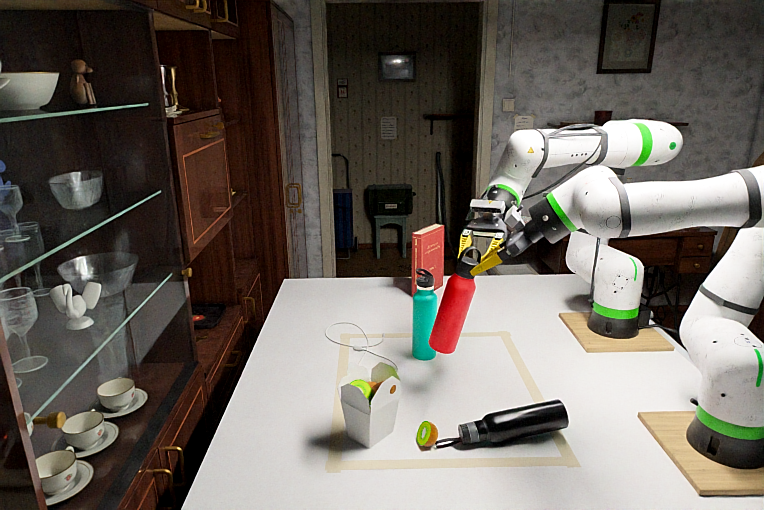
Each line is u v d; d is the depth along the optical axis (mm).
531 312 1936
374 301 2047
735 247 1242
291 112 2967
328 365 1591
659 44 3344
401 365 1586
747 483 1093
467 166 5253
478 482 1124
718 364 1127
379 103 5035
